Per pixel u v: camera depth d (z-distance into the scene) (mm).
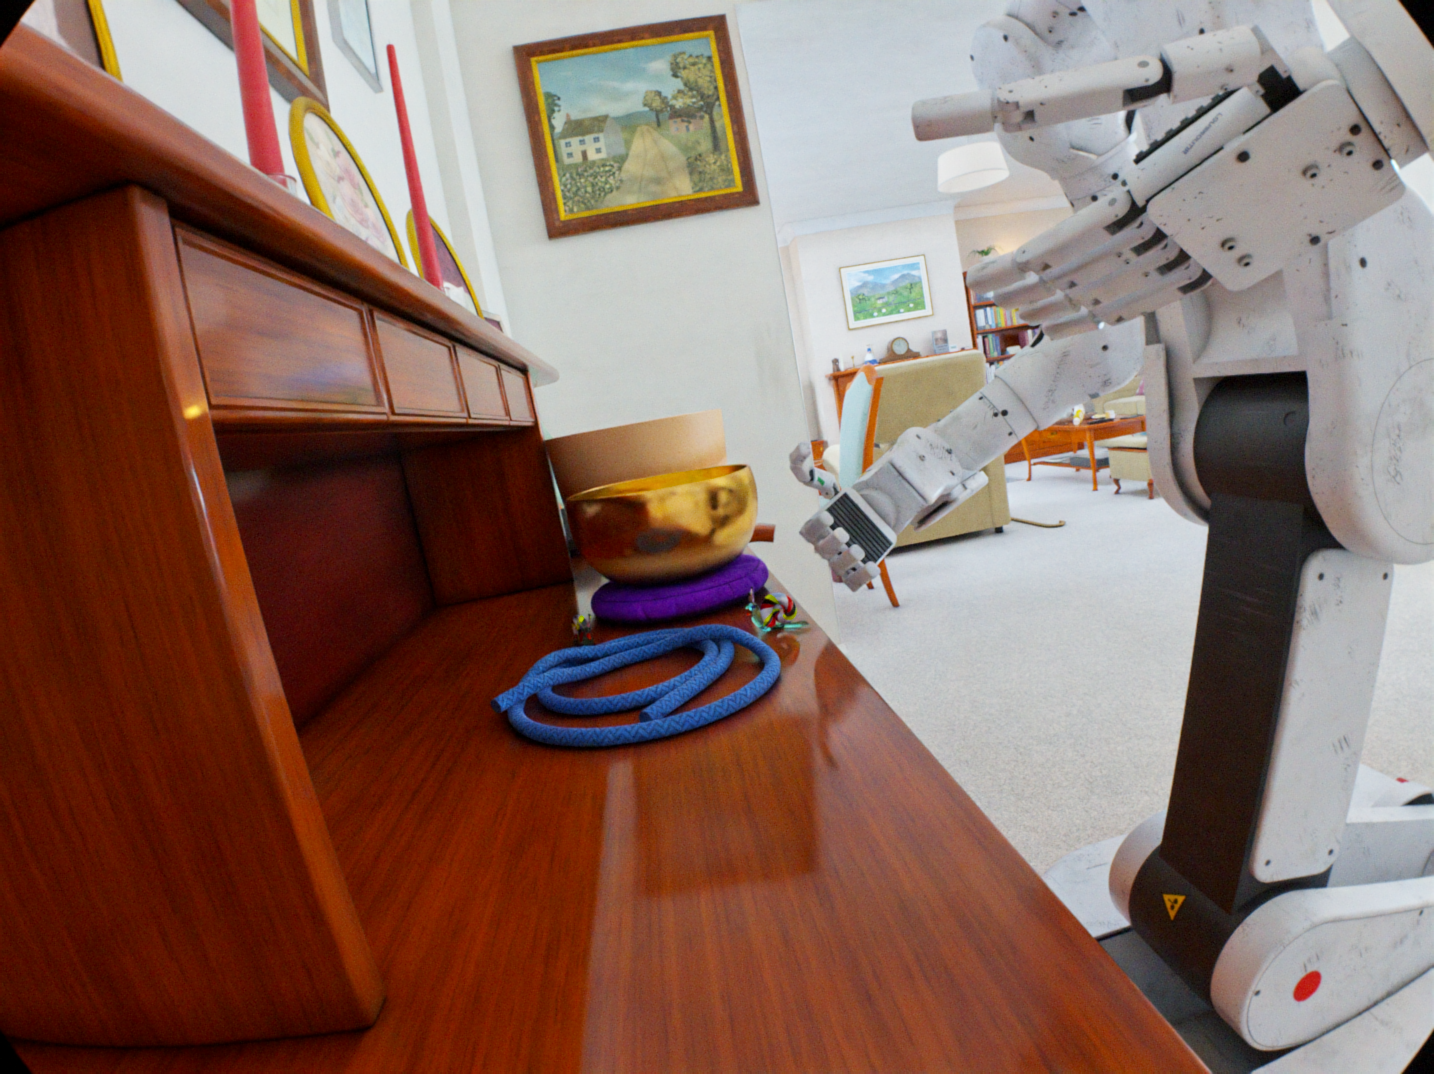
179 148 205
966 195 6488
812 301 6662
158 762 230
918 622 2959
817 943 265
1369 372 421
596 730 472
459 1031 247
